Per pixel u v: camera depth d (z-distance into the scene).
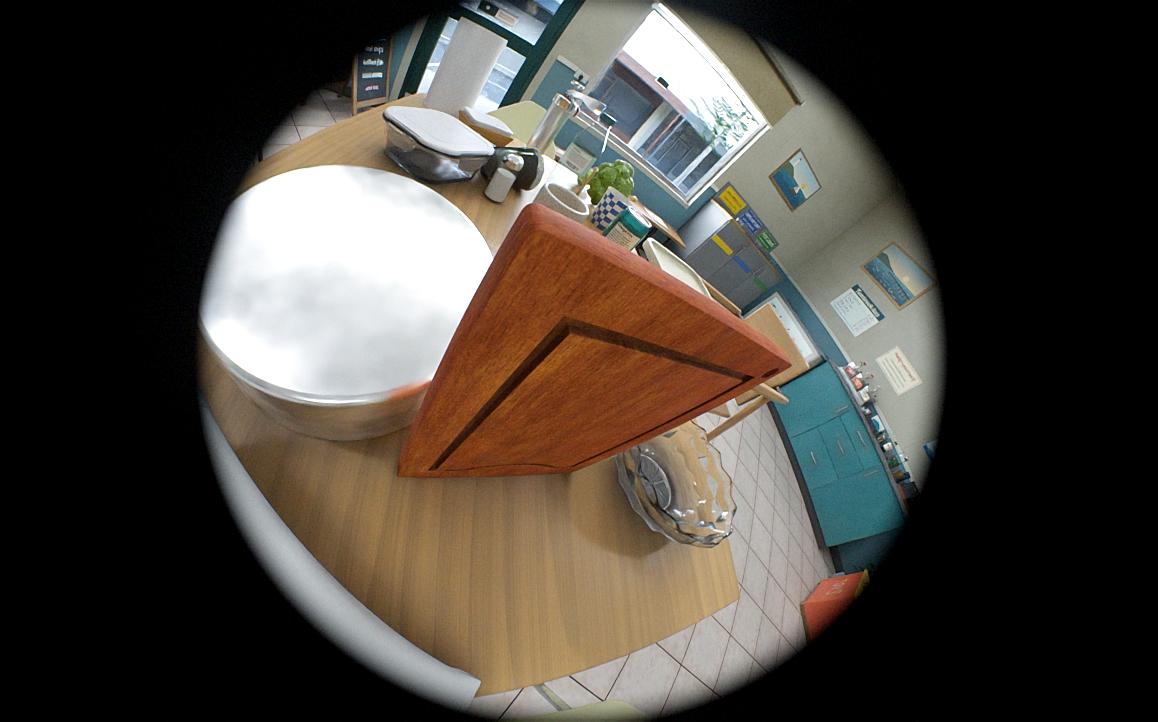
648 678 0.752
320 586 0.088
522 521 0.209
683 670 0.828
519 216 0.051
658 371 0.101
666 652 0.852
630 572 0.232
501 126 0.615
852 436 2.168
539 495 0.230
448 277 0.181
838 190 2.543
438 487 0.188
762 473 2.119
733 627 1.082
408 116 0.327
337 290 0.133
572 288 0.058
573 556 0.214
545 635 0.164
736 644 1.026
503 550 0.188
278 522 0.091
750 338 0.093
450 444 0.139
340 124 0.331
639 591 0.225
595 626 0.186
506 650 0.146
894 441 2.084
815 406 2.573
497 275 0.054
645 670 0.768
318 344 0.117
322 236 0.137
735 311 1.044
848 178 2.399
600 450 0.197
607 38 1.584
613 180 0.680
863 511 1.858
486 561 0.177
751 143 2.262
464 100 0.549
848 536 1.882
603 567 0.222
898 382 2.194
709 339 0.088
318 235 0.136
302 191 0.137
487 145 0.413
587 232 0.055
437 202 0.203
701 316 0.075
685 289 0.074
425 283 0.168
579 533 0.229
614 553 0.235
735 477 1.825
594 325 0.075
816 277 3.293
